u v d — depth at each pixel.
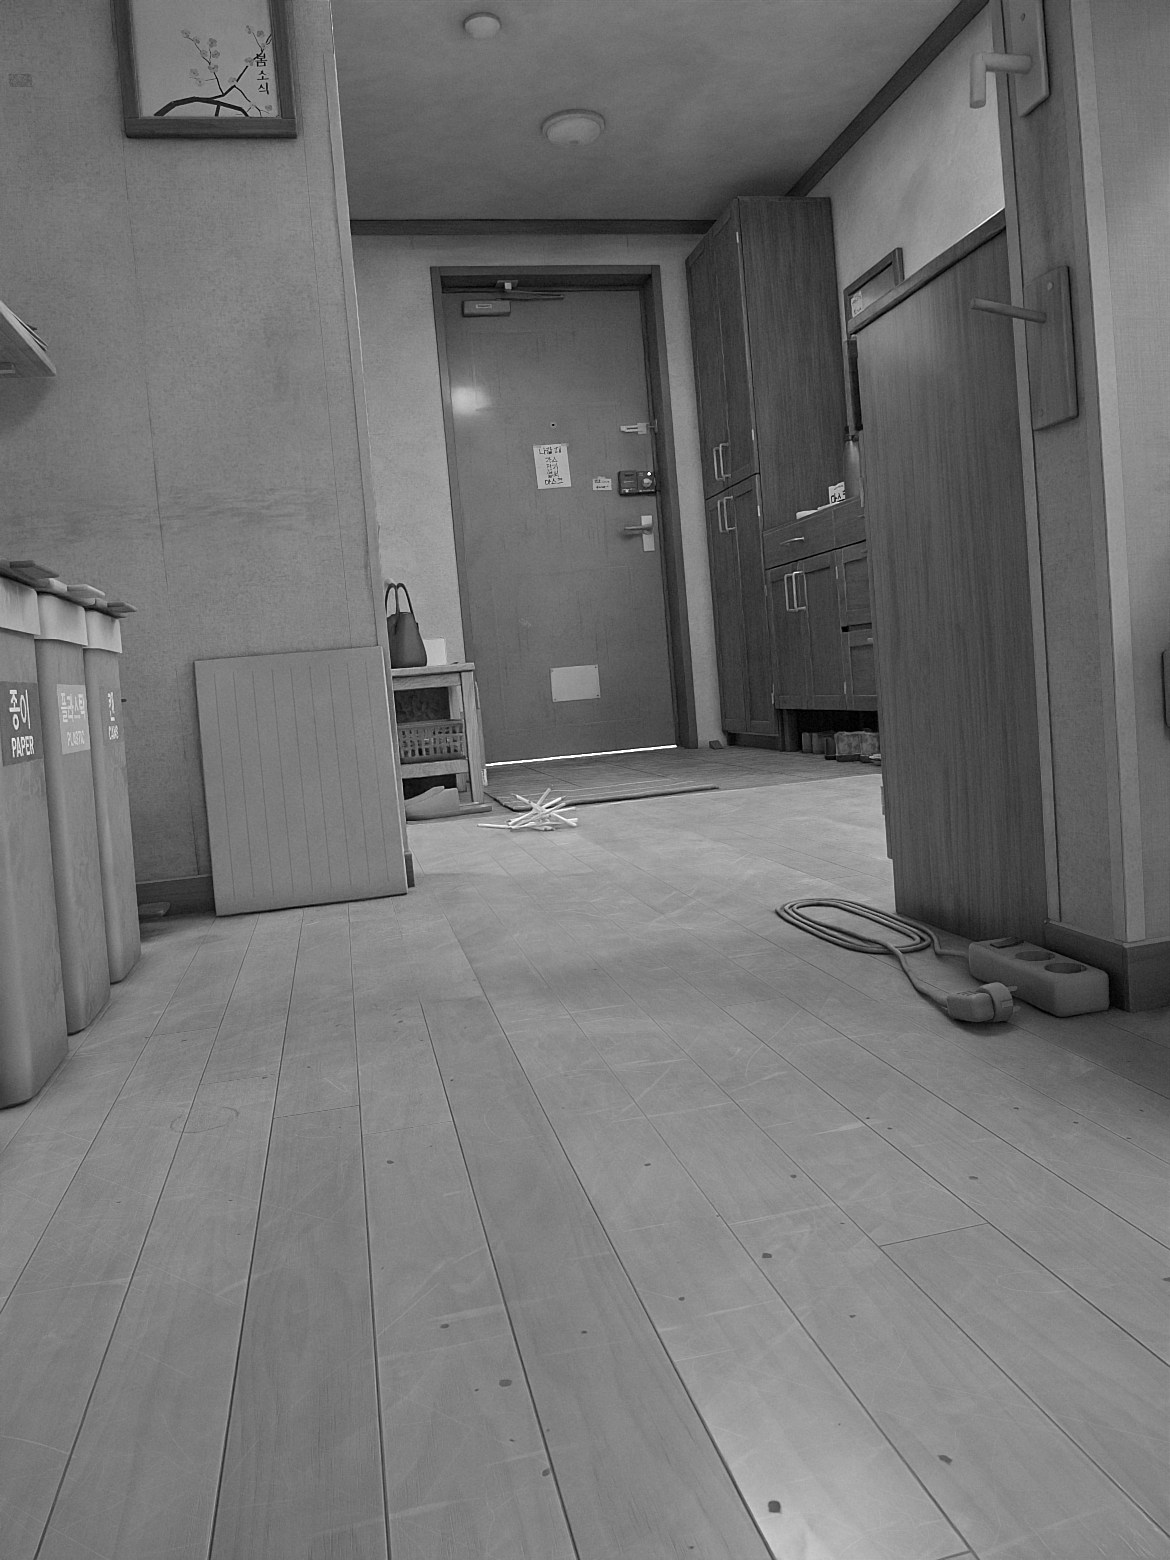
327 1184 0.827
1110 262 1.008
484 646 4.966
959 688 1.330
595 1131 0.885
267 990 1.409
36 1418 0.569
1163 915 1.056
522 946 1.532
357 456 2.019
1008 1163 0.766
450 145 3.997
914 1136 0.823
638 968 1.366
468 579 4.935
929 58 3.579
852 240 4.238
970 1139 0.809
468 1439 0.529
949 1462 0.485
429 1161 0.854
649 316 4.965
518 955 1.483
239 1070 1.106
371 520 2.029
